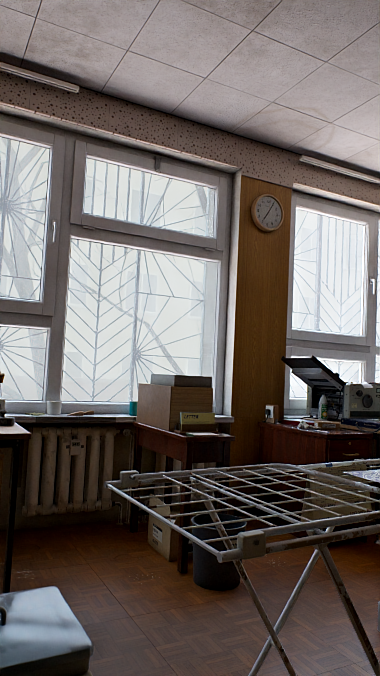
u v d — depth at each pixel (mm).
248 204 3850
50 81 3086
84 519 3338
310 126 3624
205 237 3786
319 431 3187
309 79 3060
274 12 2512
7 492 3124
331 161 4184
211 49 2823
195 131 3645
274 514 921
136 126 3433
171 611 2161
